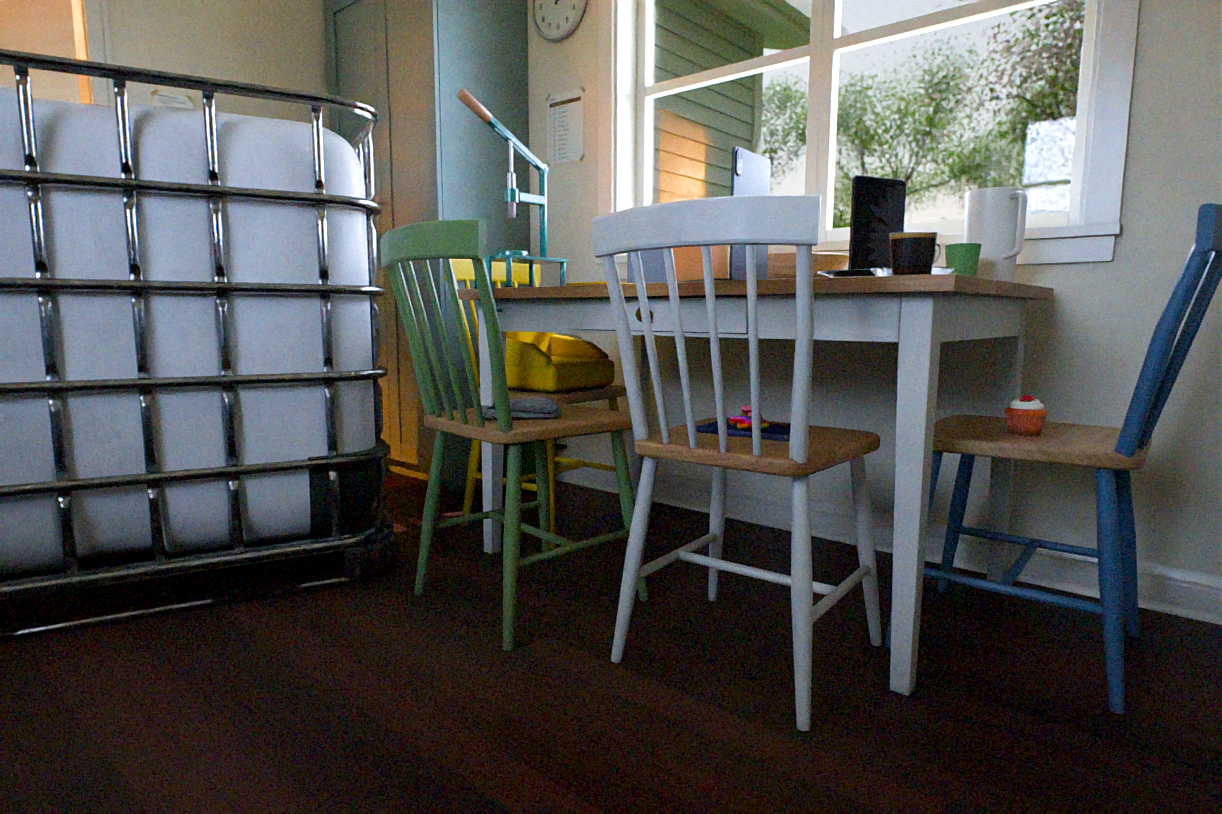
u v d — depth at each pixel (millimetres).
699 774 1077
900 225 1726
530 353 2126
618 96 2606
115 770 1081
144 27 2546
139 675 1364
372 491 1901
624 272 2644
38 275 1465
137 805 1004
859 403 2124
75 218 1495
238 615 1635
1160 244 1630
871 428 2108
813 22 2216
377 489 1978
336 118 3019
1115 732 1189
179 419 1627
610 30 2575
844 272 1400
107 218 1521
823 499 2229
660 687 1327
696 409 2509
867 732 1187
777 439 1344
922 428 1239
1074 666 1412
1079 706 1268
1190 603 1647
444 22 2573
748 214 1069
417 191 2711
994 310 1519
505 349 2009
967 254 1556
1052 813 995
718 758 1116
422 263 1431
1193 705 1272
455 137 2651
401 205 2787
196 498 1661
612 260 1275
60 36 5043
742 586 1820
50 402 1499
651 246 1171
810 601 1191
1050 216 1859
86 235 1507
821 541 2184
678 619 1622
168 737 1165
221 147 1608
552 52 2789
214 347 1643
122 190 1516
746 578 1876
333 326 1763
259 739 1161
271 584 1822
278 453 1734
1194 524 1638
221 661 1419
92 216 1508
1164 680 1359
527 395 2096
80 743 1148
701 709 1254
